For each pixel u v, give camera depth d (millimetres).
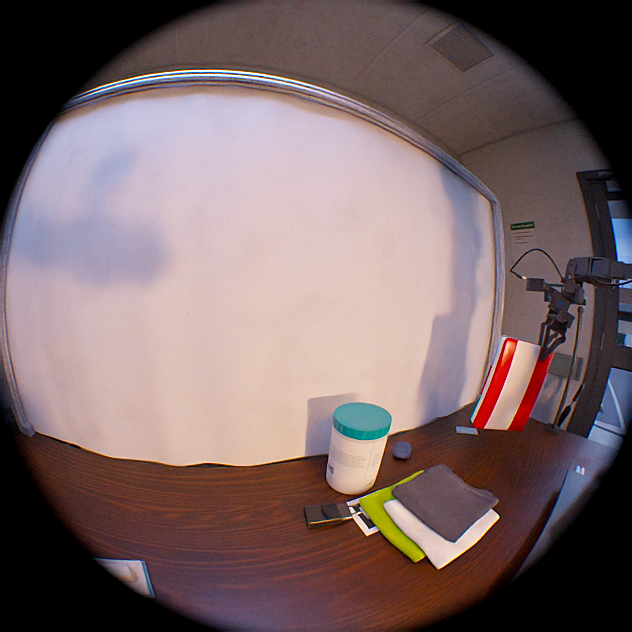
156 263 299
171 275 316
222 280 346
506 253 1164
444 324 566
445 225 537
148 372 307
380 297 470
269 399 400
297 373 422
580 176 428
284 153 359
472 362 675
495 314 690
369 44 511
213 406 364
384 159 443
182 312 333
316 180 393
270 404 402
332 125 385
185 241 320
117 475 226
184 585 82
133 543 109
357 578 141
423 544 172
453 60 442
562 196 630
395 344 508
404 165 470
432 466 391
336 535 230
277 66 727
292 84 298
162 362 318
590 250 522
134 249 282
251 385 381
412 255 501
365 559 177
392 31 375
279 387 408
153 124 242
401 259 488
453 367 614
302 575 148
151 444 313
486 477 305
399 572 141
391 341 501
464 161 1361
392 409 535
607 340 429
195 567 121
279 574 146
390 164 452
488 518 184
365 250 444
